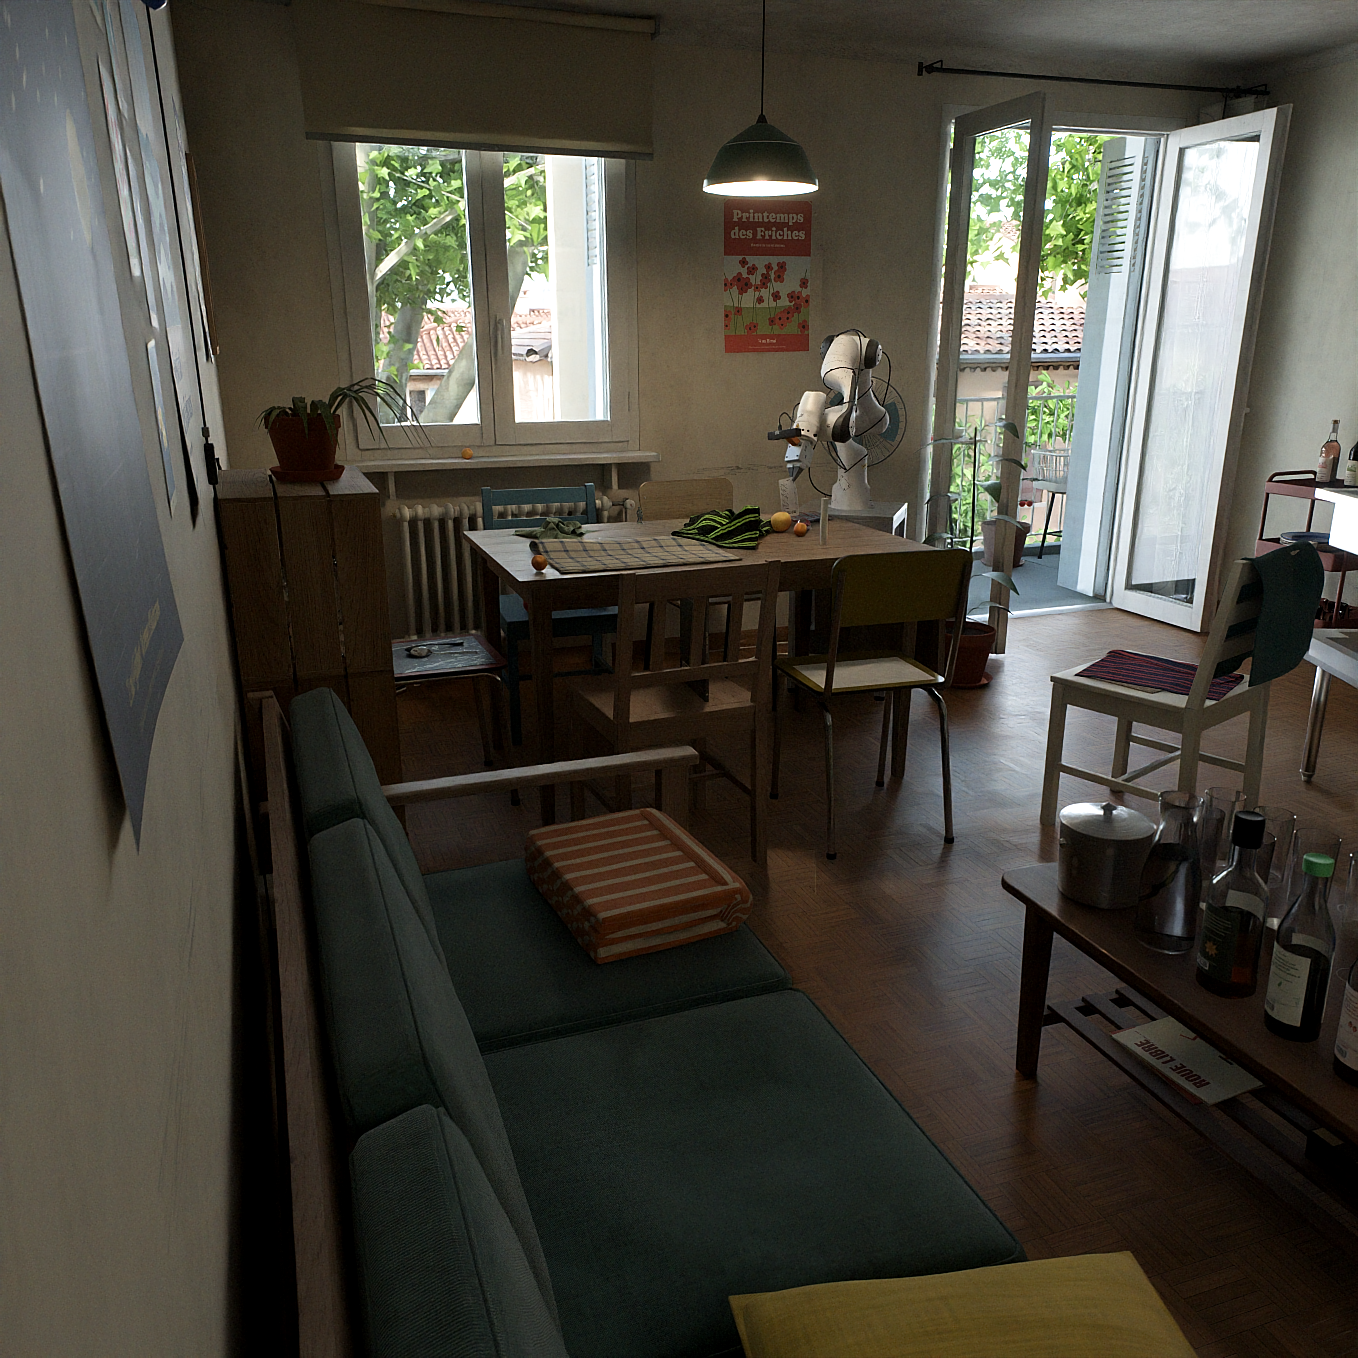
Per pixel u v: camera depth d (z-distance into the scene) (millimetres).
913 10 4268
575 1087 1530
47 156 527
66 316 520
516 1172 1261
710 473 4986
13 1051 291
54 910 355
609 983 1784
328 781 1569
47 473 429
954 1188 1360
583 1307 1194
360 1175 854
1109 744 3985
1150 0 4194
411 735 4081
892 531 4253
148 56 1739
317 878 1317
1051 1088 2175
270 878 2261
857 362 4070
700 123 4569
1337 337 5063
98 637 475
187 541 1213
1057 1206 1886
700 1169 1393
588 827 2129
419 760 3841
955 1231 1294
